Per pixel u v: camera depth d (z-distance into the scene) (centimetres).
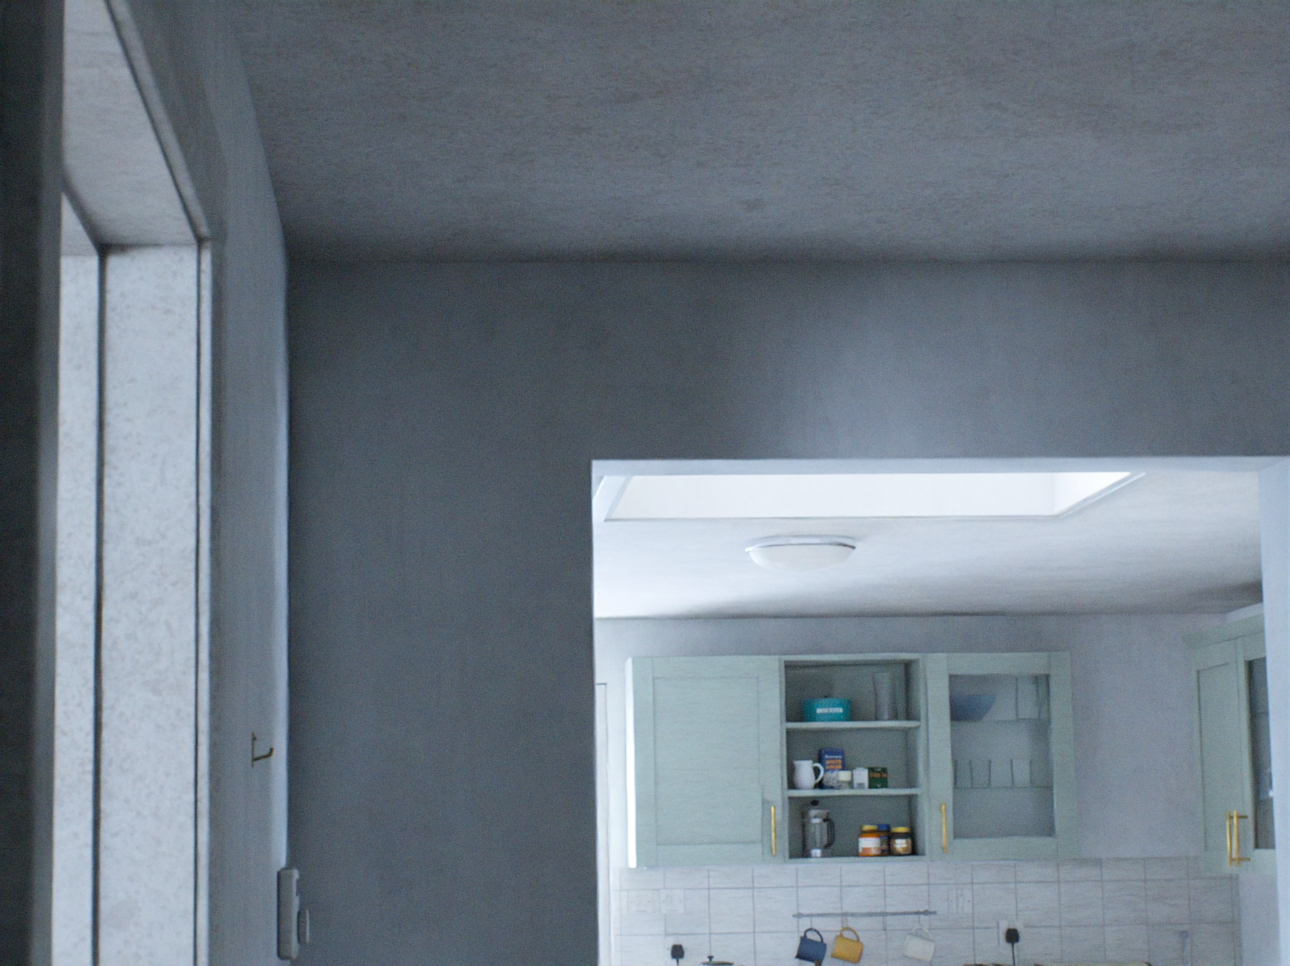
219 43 230.8
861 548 704.5
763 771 880.1
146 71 162.2
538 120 283.6
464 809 341.7
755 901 904.1
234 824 242.5
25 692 108.0
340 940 338.2
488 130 287.2
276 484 314.1
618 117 283.0
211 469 204.6
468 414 348.9
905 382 354.2
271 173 303.8
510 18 248.5
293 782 340.5
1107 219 333.7
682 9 246.7
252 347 272.2
